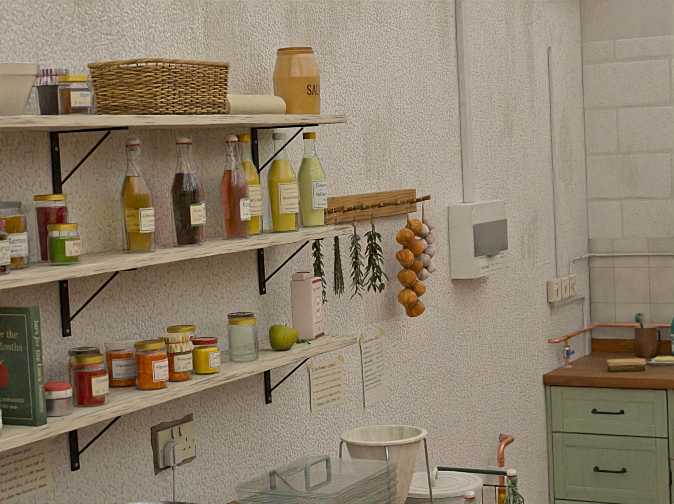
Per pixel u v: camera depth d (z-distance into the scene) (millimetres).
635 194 5937
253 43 3690
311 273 3713
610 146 5970
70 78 2769
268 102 3484
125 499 3194
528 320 5423
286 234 3429
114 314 3165
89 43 3094
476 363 4974
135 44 3241
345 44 4136
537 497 5495
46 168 2965
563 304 5773
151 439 3280
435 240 4678
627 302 5983
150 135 3289
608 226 6006
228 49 3584
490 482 5078
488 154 5085
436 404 4675
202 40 3481
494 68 5142
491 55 5118
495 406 5125
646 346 5813
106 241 3141
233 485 3589
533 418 5463
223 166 3560
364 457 3527
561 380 5509
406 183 4488
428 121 4638
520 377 5345
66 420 2688
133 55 3234
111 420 3152
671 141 5844
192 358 3237
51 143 2972
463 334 4876
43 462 2943
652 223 5913
